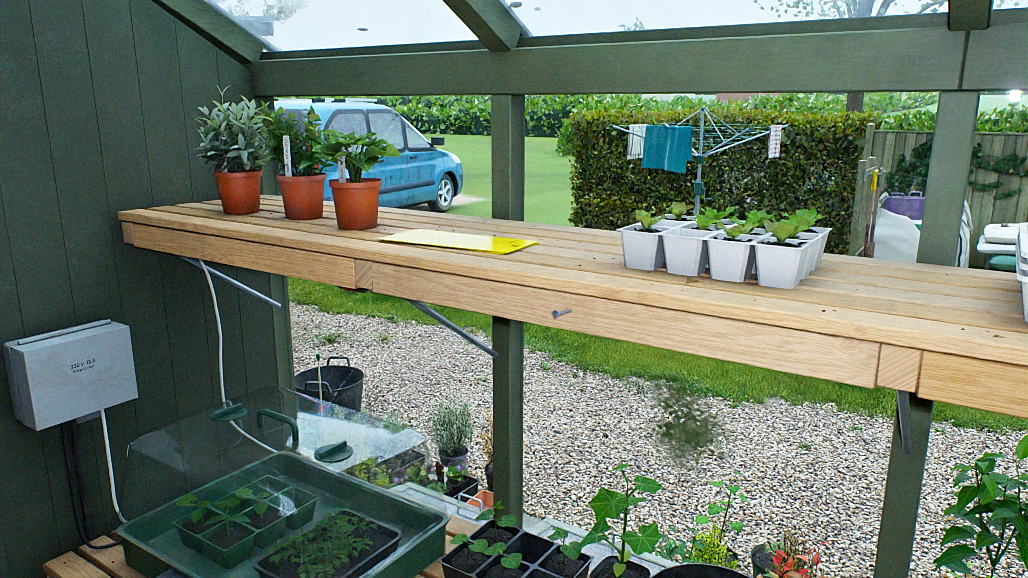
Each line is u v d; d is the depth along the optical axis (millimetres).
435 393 4560
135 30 1436
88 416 1379
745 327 771
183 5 1510
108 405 1400
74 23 1342
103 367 1382
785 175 8670
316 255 1129
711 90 1100
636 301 837
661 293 819
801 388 4608
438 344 5535
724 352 790
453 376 4851
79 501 1467
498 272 939
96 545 1460
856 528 3108
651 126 7221
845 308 756
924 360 682
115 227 1455
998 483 924
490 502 3264
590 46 1195
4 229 1291
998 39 894
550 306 904
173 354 1598
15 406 1329
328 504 1582
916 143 7659
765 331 760
